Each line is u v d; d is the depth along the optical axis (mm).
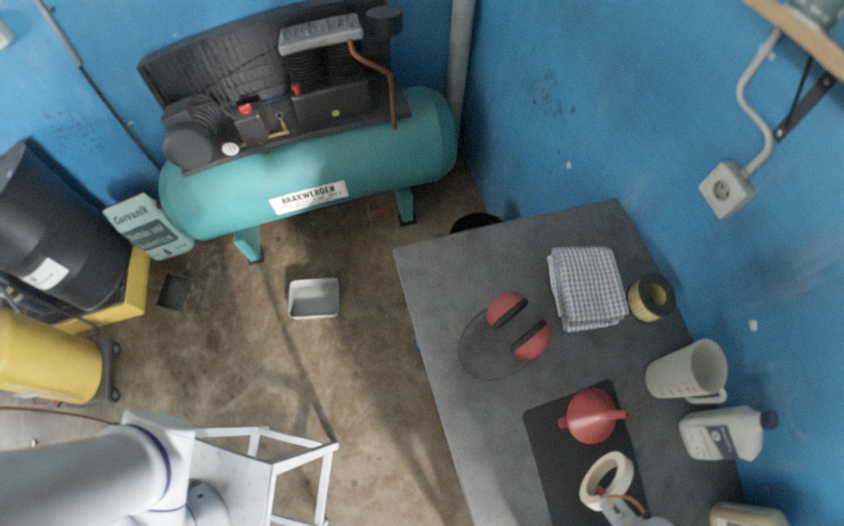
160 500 357
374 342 1498
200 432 800
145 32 829
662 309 590
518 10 918
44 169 903
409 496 1189
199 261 1680
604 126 760
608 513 336
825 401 278
